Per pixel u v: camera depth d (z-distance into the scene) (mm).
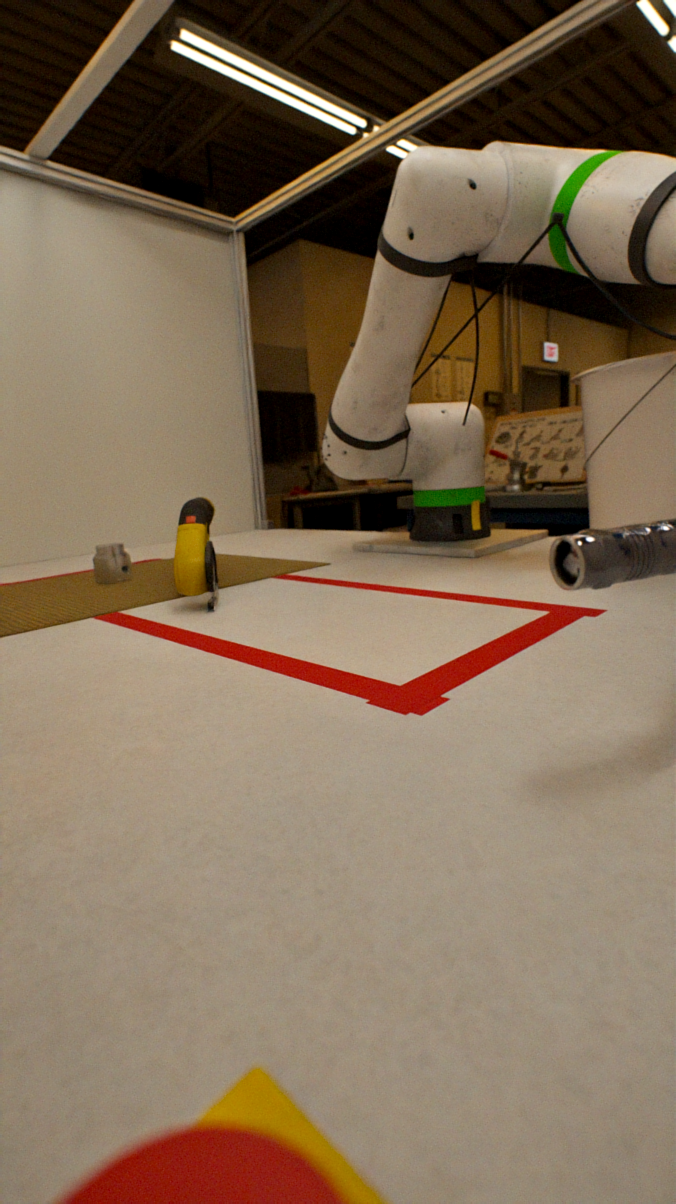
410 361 847
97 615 704
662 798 256
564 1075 144
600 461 776
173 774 307
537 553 946
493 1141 131
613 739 311
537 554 936
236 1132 66
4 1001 176
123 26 896
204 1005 170
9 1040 163
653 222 566
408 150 3553
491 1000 165
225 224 1555
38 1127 140
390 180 4512
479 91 1062
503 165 664
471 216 671
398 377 860
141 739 352
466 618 577
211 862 234
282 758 316
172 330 1508
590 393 774
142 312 1447
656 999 162
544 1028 156
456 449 1025
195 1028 163
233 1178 61
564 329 7003
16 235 1236
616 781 271
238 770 306
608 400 741
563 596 640
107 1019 168
